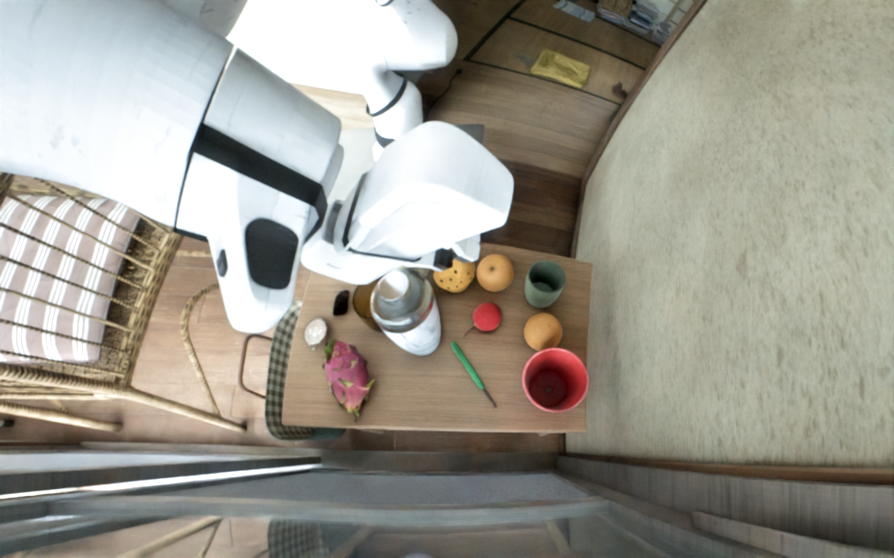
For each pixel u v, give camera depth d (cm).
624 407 55.7
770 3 20.1
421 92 63.2
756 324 28.9
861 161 17.4
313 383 27.8
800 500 21.5
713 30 32.6
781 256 25.9
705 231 36.1
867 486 17.2
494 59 81.2
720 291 33.6
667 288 43.9
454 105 74.2
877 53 12.4
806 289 23.8
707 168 35.6
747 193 29.3
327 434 49.5
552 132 104.5
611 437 61.0
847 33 13.7
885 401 18.3
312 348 27.2
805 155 22.1
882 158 15.8
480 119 82.9
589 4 118.0
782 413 26.2
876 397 18.9
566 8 104.8
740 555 20.8
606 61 125.2
